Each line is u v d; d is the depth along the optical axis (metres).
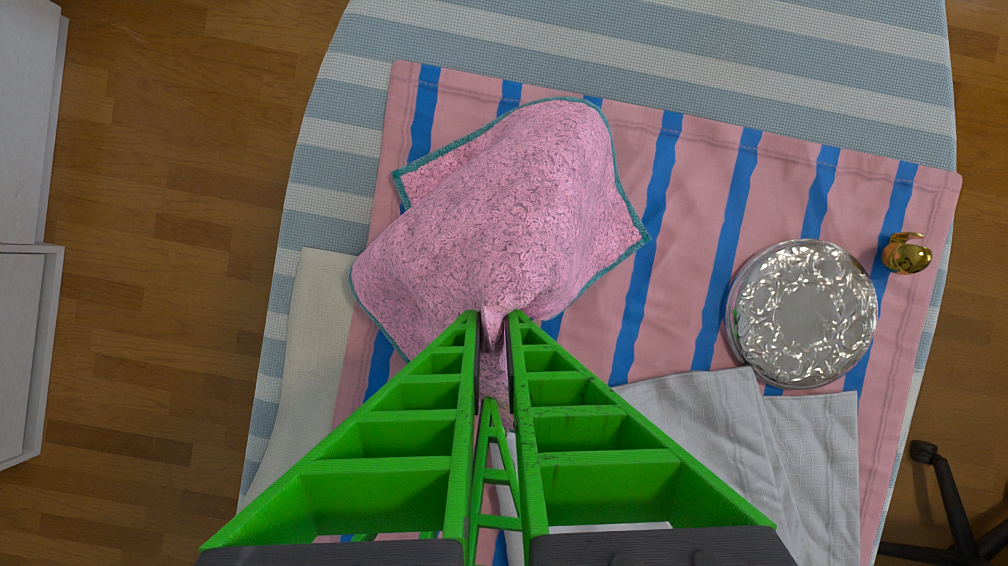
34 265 1.034
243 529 0.067
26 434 1.110
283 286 0.220
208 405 1.133
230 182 1.093
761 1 0.214
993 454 1.177
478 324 0.134
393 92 0.214
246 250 1.106
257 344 1.123
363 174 0.217
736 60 0.216
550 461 0.080
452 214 0.158
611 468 0.080
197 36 1.066
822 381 0.219
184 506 1.151
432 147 0.216
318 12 1.067
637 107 0.216
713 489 0.074
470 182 0.164
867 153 0.220
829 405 0.225
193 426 1.136
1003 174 1.123
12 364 1.027
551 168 0.157
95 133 1.079
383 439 0.093
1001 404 1.167
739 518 0.070
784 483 0.227
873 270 0.223
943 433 1.170
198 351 1.122
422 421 0.091
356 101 0.214
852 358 0.218
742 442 0.224
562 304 0.192
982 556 1.072
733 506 0.071
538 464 0.079
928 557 1.082
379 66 0.213
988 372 1.160
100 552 1.157
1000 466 1.180
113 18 1.060
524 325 0.132
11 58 0.911
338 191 0.217
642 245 0.217
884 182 0.221
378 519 0.083
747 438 0.224
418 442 0.093
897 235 0.217
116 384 1.125
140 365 1.123
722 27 0.215
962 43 1.097
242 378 1.129
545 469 0.079
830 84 0.217
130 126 1.079
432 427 0.092
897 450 0.232
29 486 1.141
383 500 0.081
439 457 0.081
